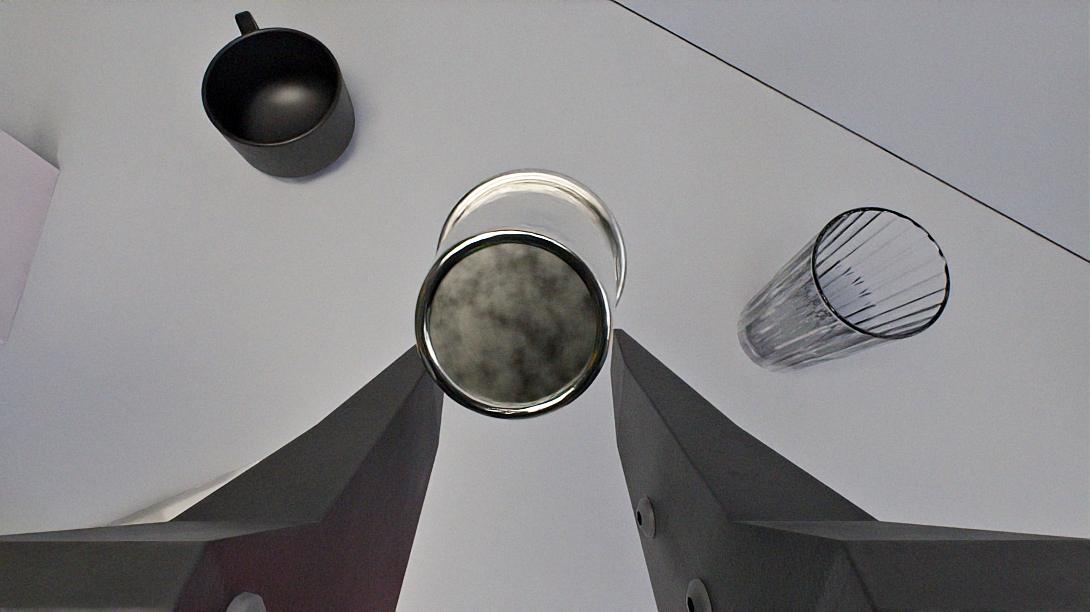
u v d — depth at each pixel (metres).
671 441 0.089
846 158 0.507
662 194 0.491
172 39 0.511
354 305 0.457
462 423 0.438
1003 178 0.470
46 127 0.485
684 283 0.472
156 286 0.455
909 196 0.500
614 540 0.421
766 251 0.482
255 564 0.058
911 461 0.444
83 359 0.439
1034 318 0.476
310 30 0.518
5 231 0.431
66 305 0.449
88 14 0.514
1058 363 0.467
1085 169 0.428
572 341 0.092
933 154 0.488
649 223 0.484
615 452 0.437
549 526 0.422
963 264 0.486
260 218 0.473
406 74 0.511
